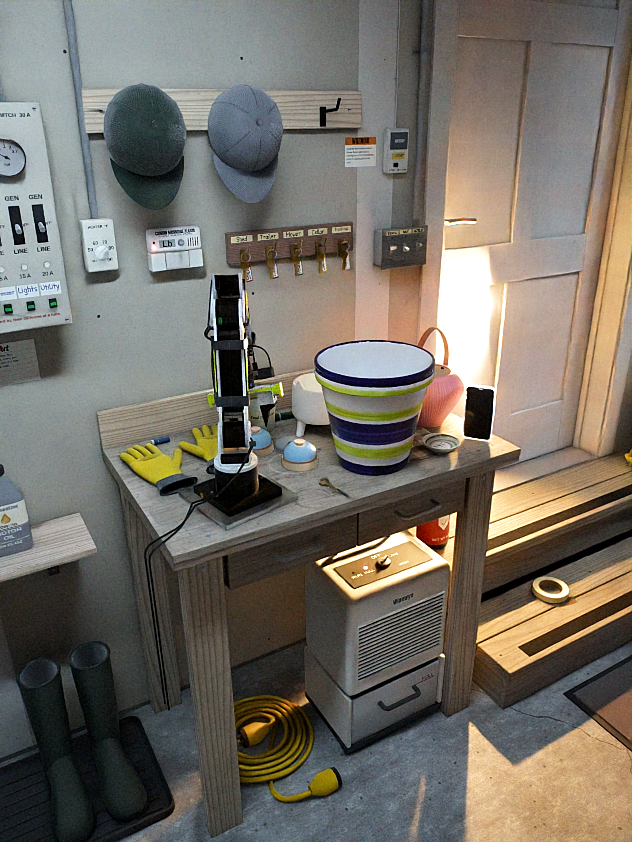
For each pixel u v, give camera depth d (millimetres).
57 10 1380
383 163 1877
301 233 1812
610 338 2688
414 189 1942
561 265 2542
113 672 2019
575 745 1967
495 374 2586
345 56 1719
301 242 1771
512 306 2488
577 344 2745
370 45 1742
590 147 2428
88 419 1713
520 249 2410
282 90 1650
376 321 2055
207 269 1733
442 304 2335
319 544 1554
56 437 1688
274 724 2023
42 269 1435
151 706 2117
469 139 2156
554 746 1966
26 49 1376
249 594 2178
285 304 1880
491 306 2454
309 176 1784
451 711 2066
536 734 2006
